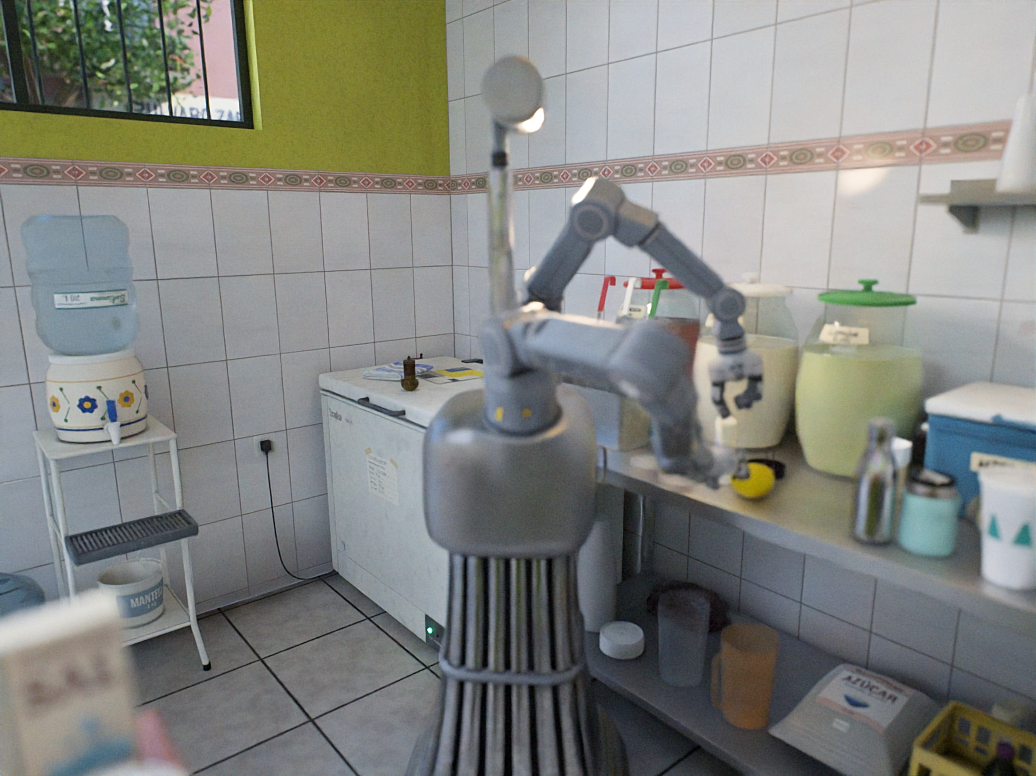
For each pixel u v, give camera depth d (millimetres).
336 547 2913
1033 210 1525
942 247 1669
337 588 2899
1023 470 1196
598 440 1920
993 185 1561
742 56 1984
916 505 1262
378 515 2579
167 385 2514
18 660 544
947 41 1602
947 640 1787
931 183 1667
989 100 1557
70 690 571
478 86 2871
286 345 2764
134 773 559
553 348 1137
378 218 2923
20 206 2168
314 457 2913
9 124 2123
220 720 2128
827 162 1845
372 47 2794
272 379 2750
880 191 1756
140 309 2421
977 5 1549
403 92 2907
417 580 2425
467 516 1391
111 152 2298
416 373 2721
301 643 2518
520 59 1282
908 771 1565
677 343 1002
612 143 2383
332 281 2841
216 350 2600
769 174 1974
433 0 2926
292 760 1966
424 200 3045
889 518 1297
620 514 2459
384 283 2988
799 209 1921
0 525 2267
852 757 1553
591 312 2570
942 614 1787
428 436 1406
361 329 2955
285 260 2708
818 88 1836
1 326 2186
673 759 1959
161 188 2403
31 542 2328
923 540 1263
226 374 2637
